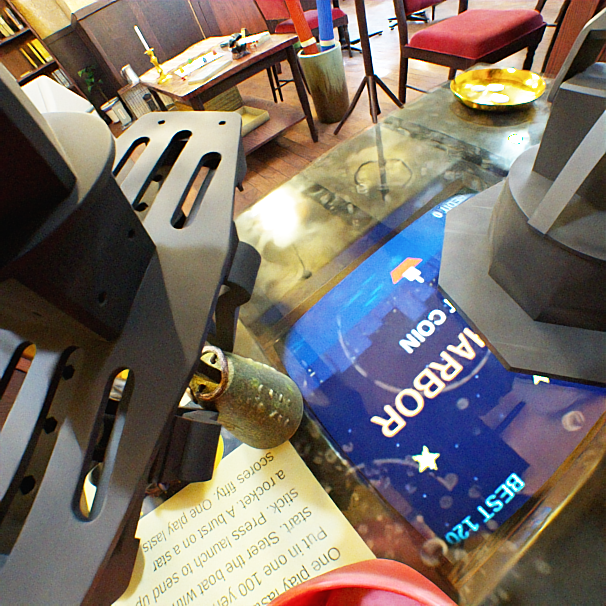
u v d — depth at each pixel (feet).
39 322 0.199
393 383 0.843
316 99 5.159
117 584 0.179
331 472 0.656
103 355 0.202
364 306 1.005
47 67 8.855
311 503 0.627
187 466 0.282
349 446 0.792
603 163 0.454
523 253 0.589
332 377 0.910
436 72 5.793
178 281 0.230
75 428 0.177
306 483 0.654
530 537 0.483
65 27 8.571
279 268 1.029
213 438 0.310
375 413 0.816
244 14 8.611
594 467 0.505
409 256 1.061
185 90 3.563
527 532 0.500
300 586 0.301
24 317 0.196
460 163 1.107
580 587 0.427
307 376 0.939
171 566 0.609
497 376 0.763
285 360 0.996
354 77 6.568
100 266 0.177
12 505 0.190
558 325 0.629
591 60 0.454
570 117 0.459
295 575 0.549
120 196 0.184
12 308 0.177
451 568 0.604
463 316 0.734
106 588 0.167
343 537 0.571
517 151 1.036
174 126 0.324
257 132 4.915
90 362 0.199
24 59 8.429
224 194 0.272
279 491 0.658
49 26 8.387
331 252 1.005
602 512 0.466
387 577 0.290
